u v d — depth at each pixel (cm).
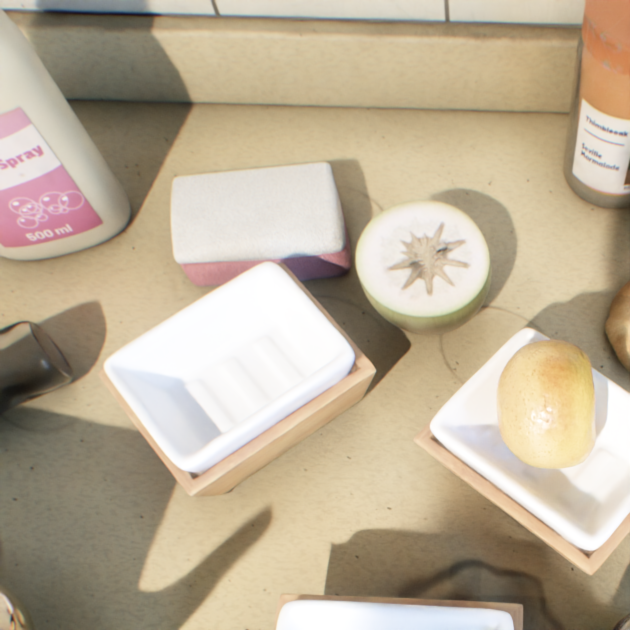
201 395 37.3
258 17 43.4
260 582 36.6
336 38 42.7
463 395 34.9
